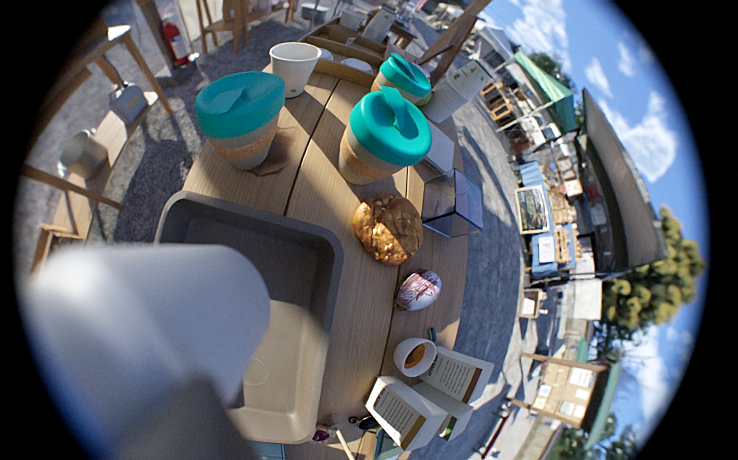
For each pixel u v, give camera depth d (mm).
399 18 816
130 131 351
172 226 121
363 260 248
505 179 2438
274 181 214
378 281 253
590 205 1983
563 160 1754
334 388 205
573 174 1622
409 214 248
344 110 269
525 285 2262
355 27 274
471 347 1556
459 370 191
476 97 2977
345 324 227
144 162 564
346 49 268
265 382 167
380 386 209
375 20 268
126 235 491
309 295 210
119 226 460
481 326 1652
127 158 472
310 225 172
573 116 1542
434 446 1243
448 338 296
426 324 278
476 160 2028
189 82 689
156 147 613
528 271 2537
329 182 243
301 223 169
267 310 78
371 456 195
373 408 189
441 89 279
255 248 193
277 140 218
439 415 125
